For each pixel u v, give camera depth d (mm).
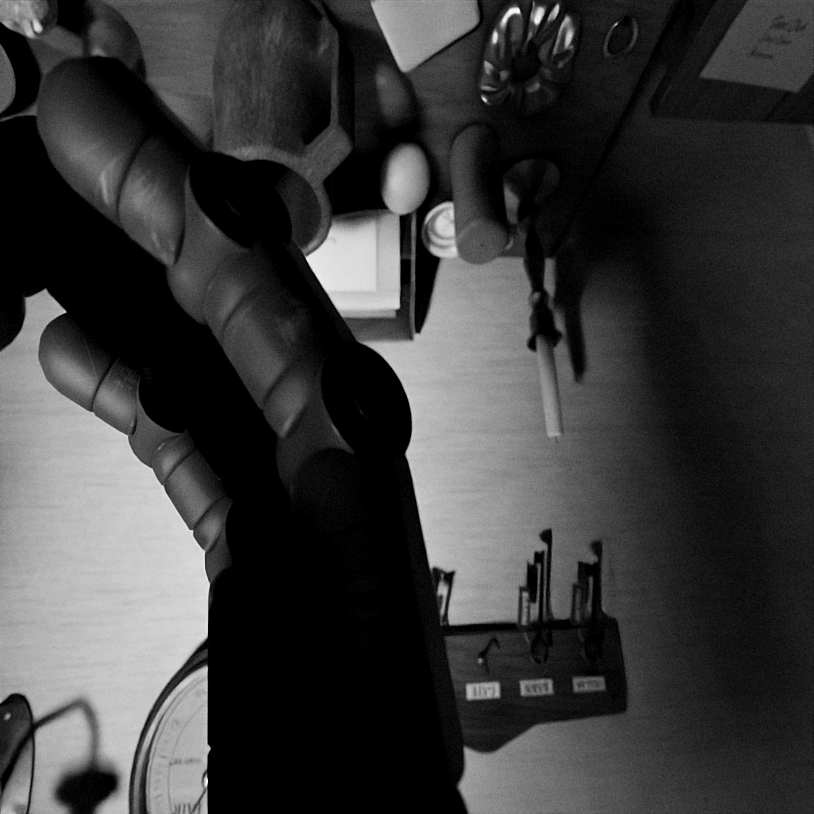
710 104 559
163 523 559
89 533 550
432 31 387
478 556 575
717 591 584
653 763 518
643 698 538
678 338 700
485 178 465
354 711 57
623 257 741
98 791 472
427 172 495
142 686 504
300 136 322
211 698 100
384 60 427
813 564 604
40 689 496
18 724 479
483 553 577
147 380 102
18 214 77
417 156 481
